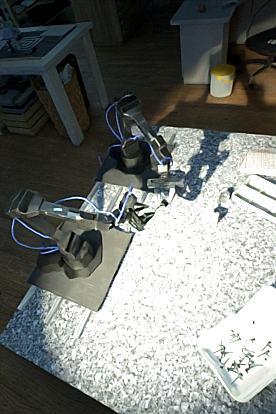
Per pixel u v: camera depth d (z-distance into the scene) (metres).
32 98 3.226
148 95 3.343
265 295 0.897
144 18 4.954
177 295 1.082
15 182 2.844
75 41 2.560
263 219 1.209
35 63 2.336
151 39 4.344
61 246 1.100
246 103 2.855
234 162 1.449
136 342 1.009
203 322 1.003
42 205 0.939
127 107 1.185
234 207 1.278
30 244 2.298
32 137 3.303
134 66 3.886
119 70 3.906
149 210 1.369
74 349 1.038
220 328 0.942
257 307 0.930
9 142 3.340
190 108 3.002
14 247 2.314
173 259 1.179
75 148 2.995
